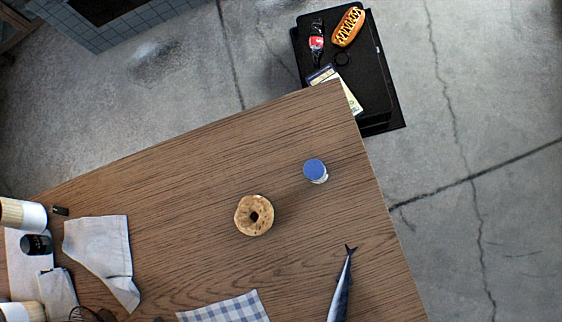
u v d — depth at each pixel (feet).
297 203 2.838
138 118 5.351
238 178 2.877
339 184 2.866
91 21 4.755
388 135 5.276
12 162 5.196
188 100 5.399
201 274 2.719
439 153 5.221
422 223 5.031
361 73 4.894
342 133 2.945
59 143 5.272
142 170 2.888
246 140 2.938
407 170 5.179
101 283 2.676
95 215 2.803
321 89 3.017
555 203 5.057
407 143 5.252
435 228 5.015
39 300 2.586
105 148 5.254
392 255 2.756
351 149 2.920
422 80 5.433
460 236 4.988
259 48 5.554
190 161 2.904
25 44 5.699
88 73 5.524
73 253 2.659
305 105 2.991
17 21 4.794
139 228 2.787
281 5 5.688
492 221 5.023
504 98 5.375
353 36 4.884
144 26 5.523
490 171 5.164
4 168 5.170
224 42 5.582
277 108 2.988
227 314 2.650
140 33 5.651
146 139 5.281
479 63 5.486
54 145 5.265
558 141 5.240
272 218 2.760
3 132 5.318
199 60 5.528
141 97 5.420
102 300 2.643
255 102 5.384
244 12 5.682
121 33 5.392
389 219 2.811
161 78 5.479
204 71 5.490
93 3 4.399
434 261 4.923
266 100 5.388
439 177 5.156
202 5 5.728
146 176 2.878
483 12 5.657
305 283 2.713
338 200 2.842
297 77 5.454
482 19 5.632
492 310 4.762
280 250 2.765
